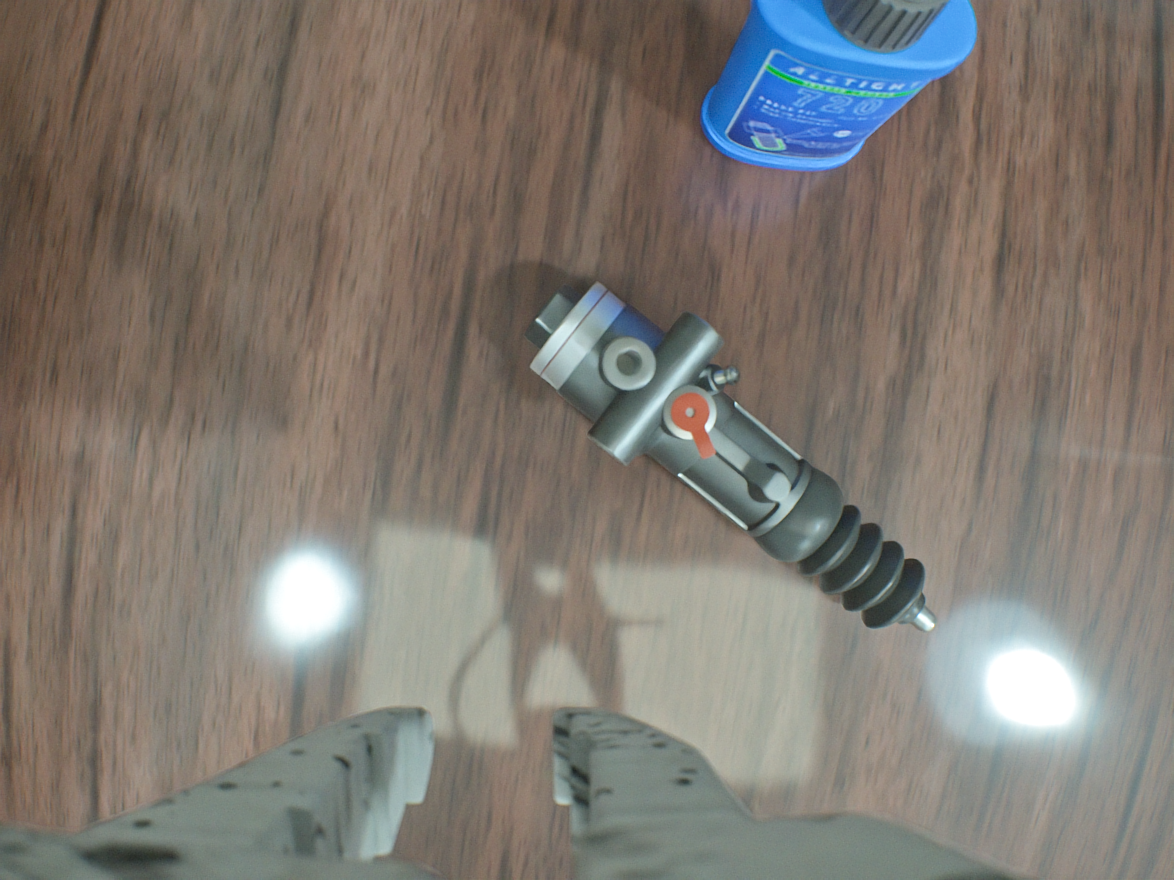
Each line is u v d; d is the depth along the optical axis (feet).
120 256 0.605
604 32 0.603
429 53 0.602
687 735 0.627
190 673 0.620
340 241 0.607
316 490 0.615
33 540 0.613
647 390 0.513
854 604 0.576
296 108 0.602
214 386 0.611
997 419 0.620
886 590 0.559
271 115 0.602
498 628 0.622
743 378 0.616
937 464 0.621
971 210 0.613
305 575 0.618
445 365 0.613
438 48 0.602
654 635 0.623
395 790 0.287
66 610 0.616
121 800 0.624
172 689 0.620
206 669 0.620
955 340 0.617
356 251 0.608
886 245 0.613
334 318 0.610
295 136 0.603
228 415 0.612
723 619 0.624
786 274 0.613
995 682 0.630
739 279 0.613
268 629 0.619
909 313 0.616
